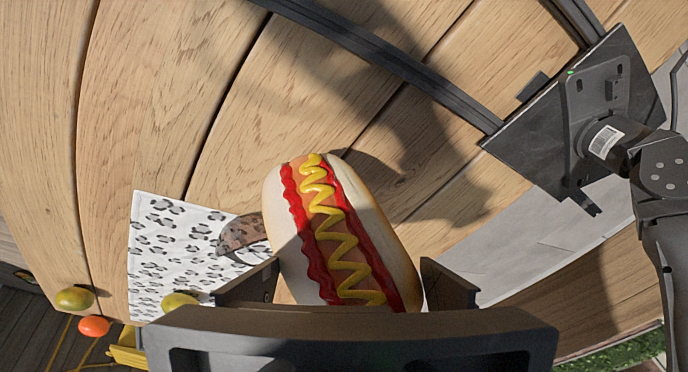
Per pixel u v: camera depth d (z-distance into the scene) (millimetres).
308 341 56
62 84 176
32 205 259
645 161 160
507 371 61
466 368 66
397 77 215
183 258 356
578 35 185
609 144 200
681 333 100
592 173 275
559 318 275
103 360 1390
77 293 370
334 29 169
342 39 171
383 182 295
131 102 200
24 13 130
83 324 459
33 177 233
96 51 164
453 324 63
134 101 199
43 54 155
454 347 55
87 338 1459
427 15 179
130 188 262
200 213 297
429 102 234
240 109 220
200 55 183
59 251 325
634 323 205
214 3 157
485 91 230
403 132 254
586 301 259
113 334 1583
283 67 199
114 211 282
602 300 245
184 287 416
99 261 349
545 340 54
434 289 127
